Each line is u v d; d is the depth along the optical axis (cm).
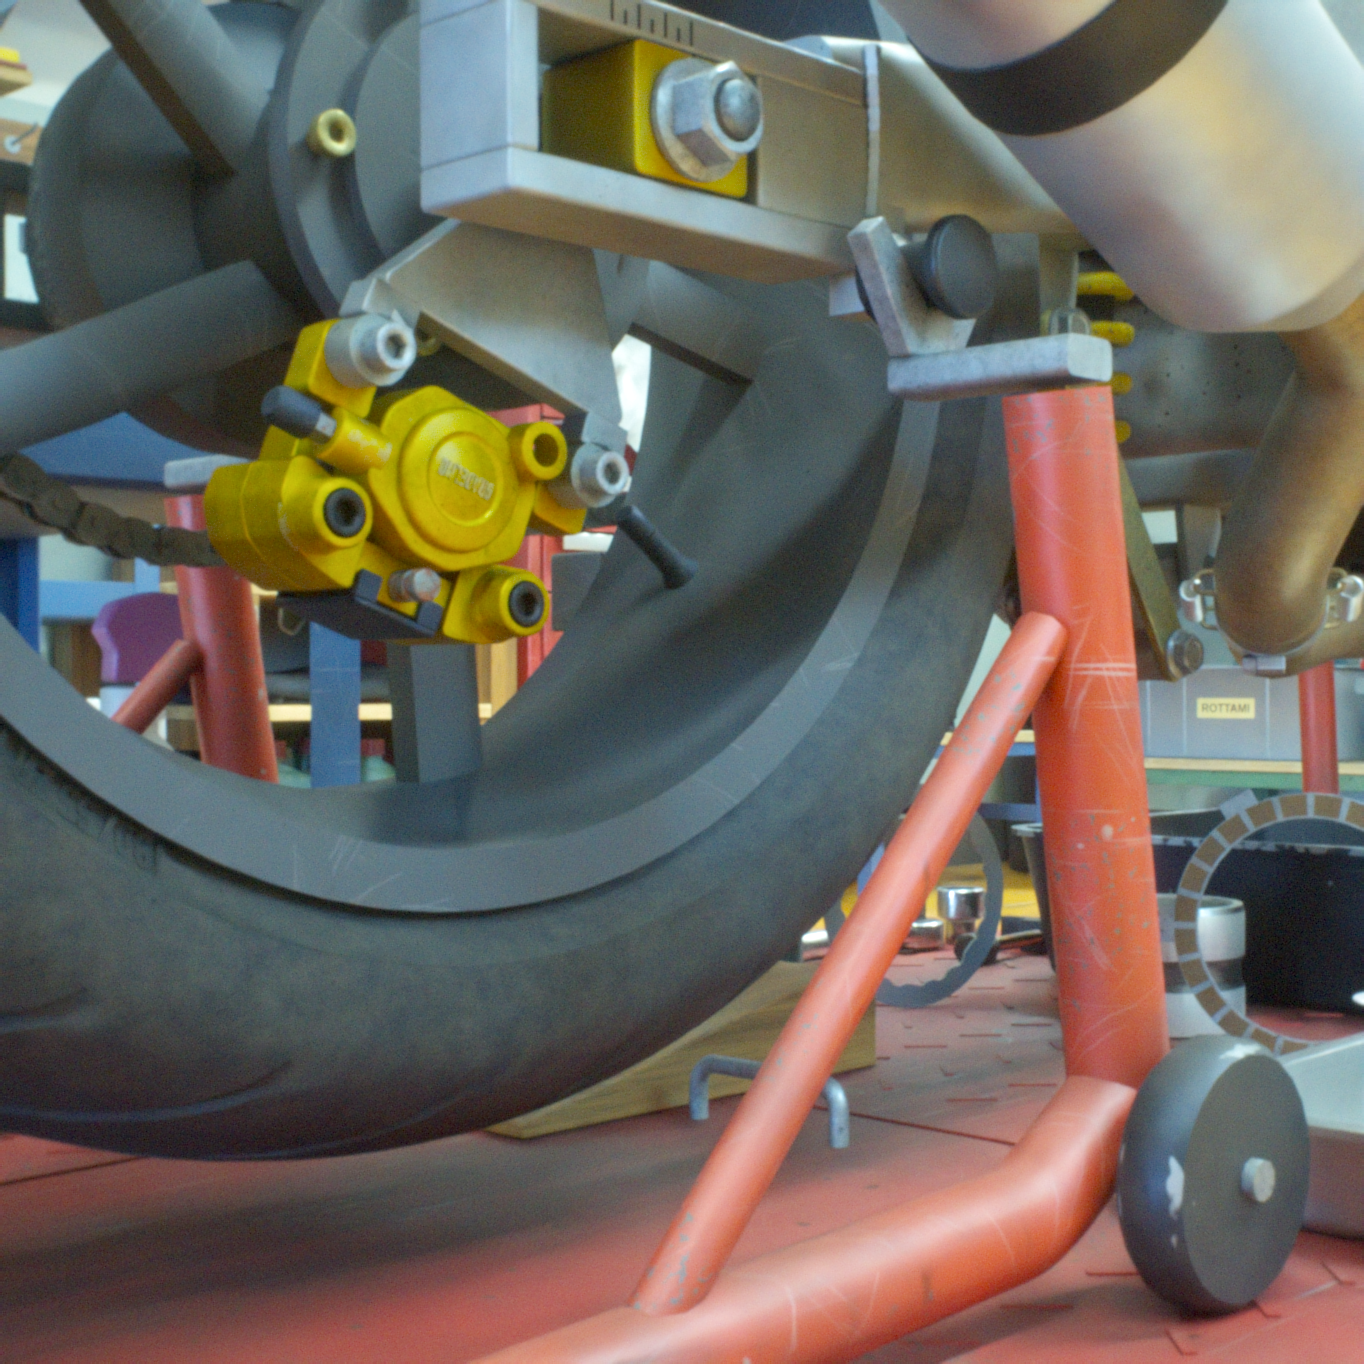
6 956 52.0
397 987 60.4
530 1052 64.2
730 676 76.5
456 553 59.5
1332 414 74.8
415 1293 62.2
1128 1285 62.6
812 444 81.2
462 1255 66.3
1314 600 81.5
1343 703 361.5
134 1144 59.7
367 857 61.1
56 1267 65.2
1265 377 106.8
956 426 81.2
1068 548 58.9
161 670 89.6
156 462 110.5
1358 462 75.8
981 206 68.5
